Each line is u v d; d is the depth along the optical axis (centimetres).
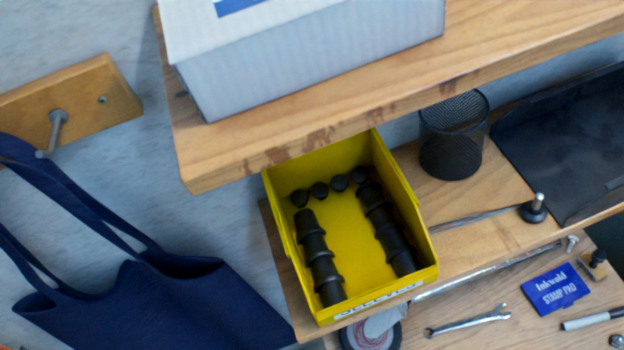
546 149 61.3
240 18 27.3
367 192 60.8
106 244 62.4
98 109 44.5
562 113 64.3
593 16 29.5
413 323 90.8
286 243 50.4
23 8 37.1
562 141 61.6
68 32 39.9
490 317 88.2
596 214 55.0
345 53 29.4
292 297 56.1
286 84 29.7
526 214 55.8
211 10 28.4
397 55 30.8
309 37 27.6
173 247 67.7
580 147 60.5
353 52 29.5
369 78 30.0
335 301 52.7
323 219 61.3
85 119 44.8
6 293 63.2
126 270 65.5
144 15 41.1
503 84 64.4
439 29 30.5
